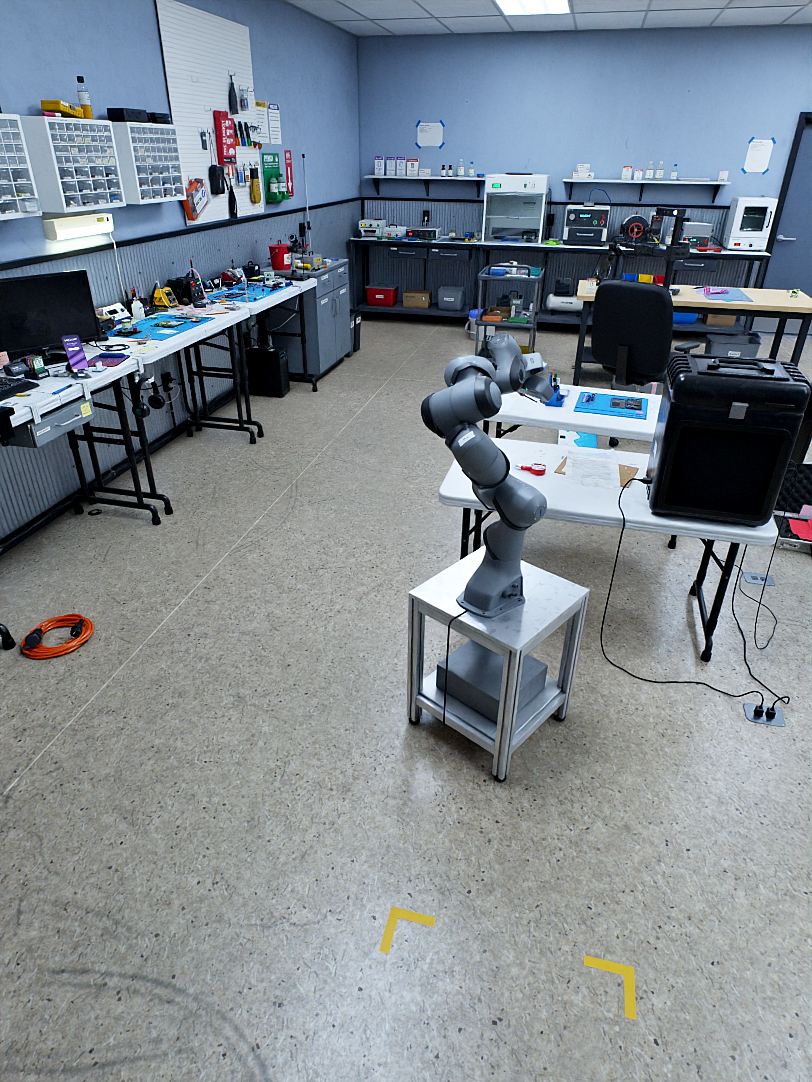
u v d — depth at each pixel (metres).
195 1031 1.537
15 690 2.498
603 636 2.806
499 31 6.733
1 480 3.276
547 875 1.876
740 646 2.757
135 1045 1.512
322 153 6.604
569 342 7.150
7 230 3.144
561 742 2.300
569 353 6.758
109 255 3.808
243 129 5.053
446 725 2.363
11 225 3.162
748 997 1.609
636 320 4.156
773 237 7.009
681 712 2.428
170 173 4.020
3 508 3.313
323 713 2.409
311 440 4.674
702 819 2.038
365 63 7.186
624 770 2.198
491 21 6.224
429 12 5.834
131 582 3.126
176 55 4.162
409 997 1.603
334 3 5.523
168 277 4.382
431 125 7.311
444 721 2.176
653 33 6.484
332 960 1.675
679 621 2.900
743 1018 1.570
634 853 1.937
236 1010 1.575
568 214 6.917
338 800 2.087
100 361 3.005
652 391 5.388
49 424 2.687
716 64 6.481
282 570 3.226
